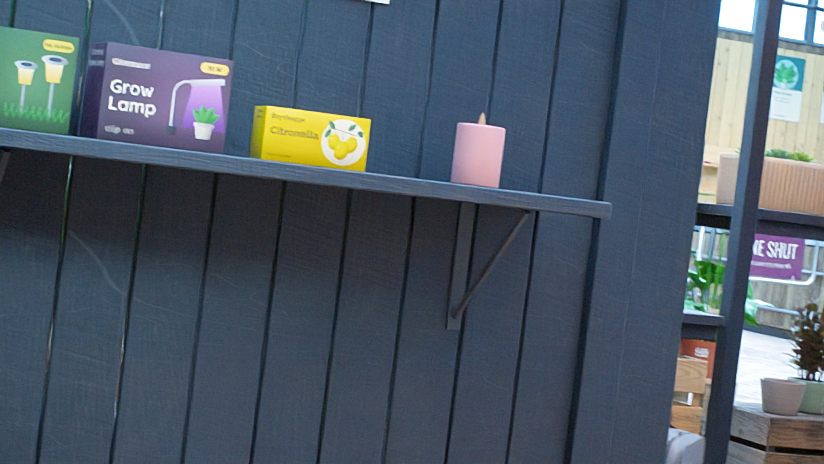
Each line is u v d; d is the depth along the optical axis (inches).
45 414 98.90
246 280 102.94
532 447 111.01
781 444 196.20
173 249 101.11
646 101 111.80
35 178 97.78
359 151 98.17
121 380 100.55
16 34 91.23
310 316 104.64
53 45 92.09
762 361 493.31
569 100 110.42
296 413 104.69
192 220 101.44
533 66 109.29
